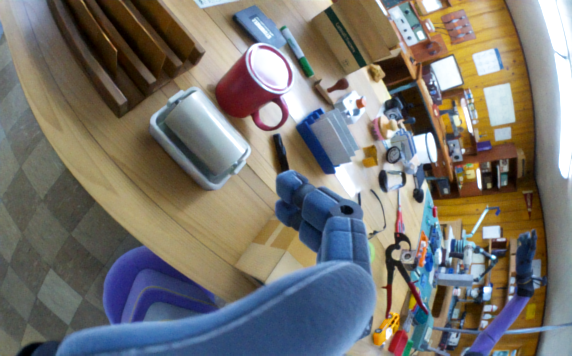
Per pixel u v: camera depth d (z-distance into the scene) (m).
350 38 0.503
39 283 0.454
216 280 0.277
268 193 0.357
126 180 0.218
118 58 0.200
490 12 1.256
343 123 0.414
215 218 0.291
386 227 0.632
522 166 2.006
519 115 1.843
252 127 0.351
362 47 0.504
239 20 0.336
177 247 0.250
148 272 0.708
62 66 0.152
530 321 1.003
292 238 0.272
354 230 0.086
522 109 1.760
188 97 0.212
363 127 0.603
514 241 1.793
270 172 0.365
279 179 0.117
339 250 0.077
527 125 1.824
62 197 0.647
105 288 0.636
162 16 0.208
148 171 0.238
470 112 2.230
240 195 0.322
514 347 0.984
